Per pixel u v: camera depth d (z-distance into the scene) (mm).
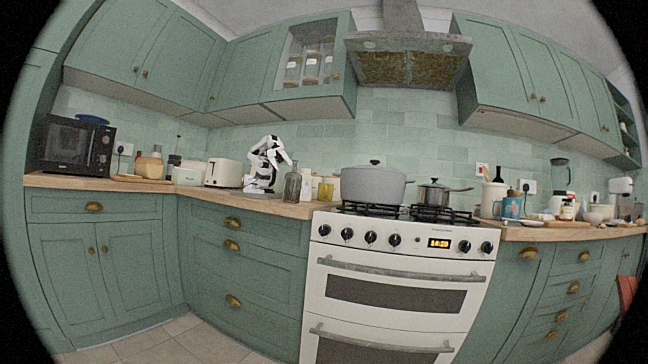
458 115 1000
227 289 764
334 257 597
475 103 719
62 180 270
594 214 298
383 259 550
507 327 393
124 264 570
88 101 531
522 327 358
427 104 1065
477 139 960
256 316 719
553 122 537
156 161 754
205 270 815
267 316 692
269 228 707
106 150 559
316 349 596
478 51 678
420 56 768
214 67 1205
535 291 368
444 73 852
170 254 844
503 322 405
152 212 750
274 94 1025
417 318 498
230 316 771
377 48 776
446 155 1024
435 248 508
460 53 646
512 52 597
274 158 756
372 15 1189
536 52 525
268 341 698
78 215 360
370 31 703
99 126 494
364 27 1216
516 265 423
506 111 662
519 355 326
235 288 748
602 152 406
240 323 750
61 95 300
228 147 1534
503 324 403
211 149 1607
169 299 788
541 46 496
